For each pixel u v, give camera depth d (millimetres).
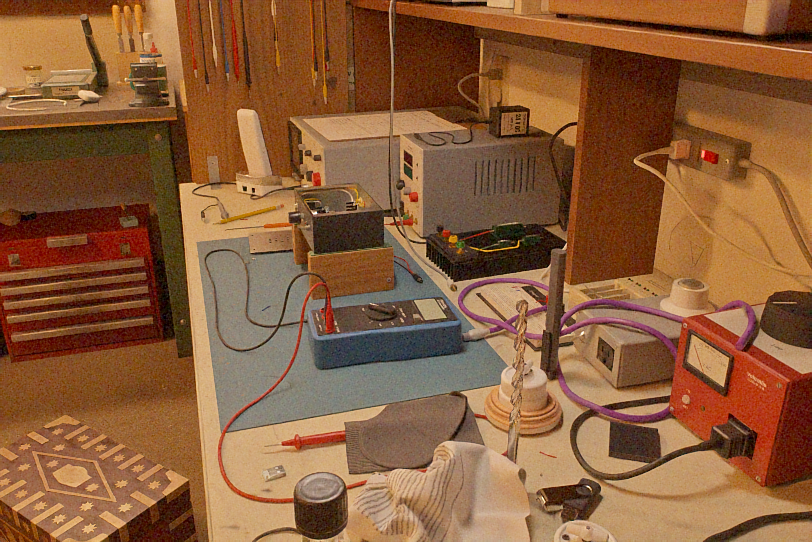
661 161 1024
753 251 935
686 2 565
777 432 608
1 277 2319
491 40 1547
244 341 896
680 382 715
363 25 1553
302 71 1553
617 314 830
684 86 1024
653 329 775
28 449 1615
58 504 1445
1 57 2518
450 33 1617
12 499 1461
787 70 464
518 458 681
